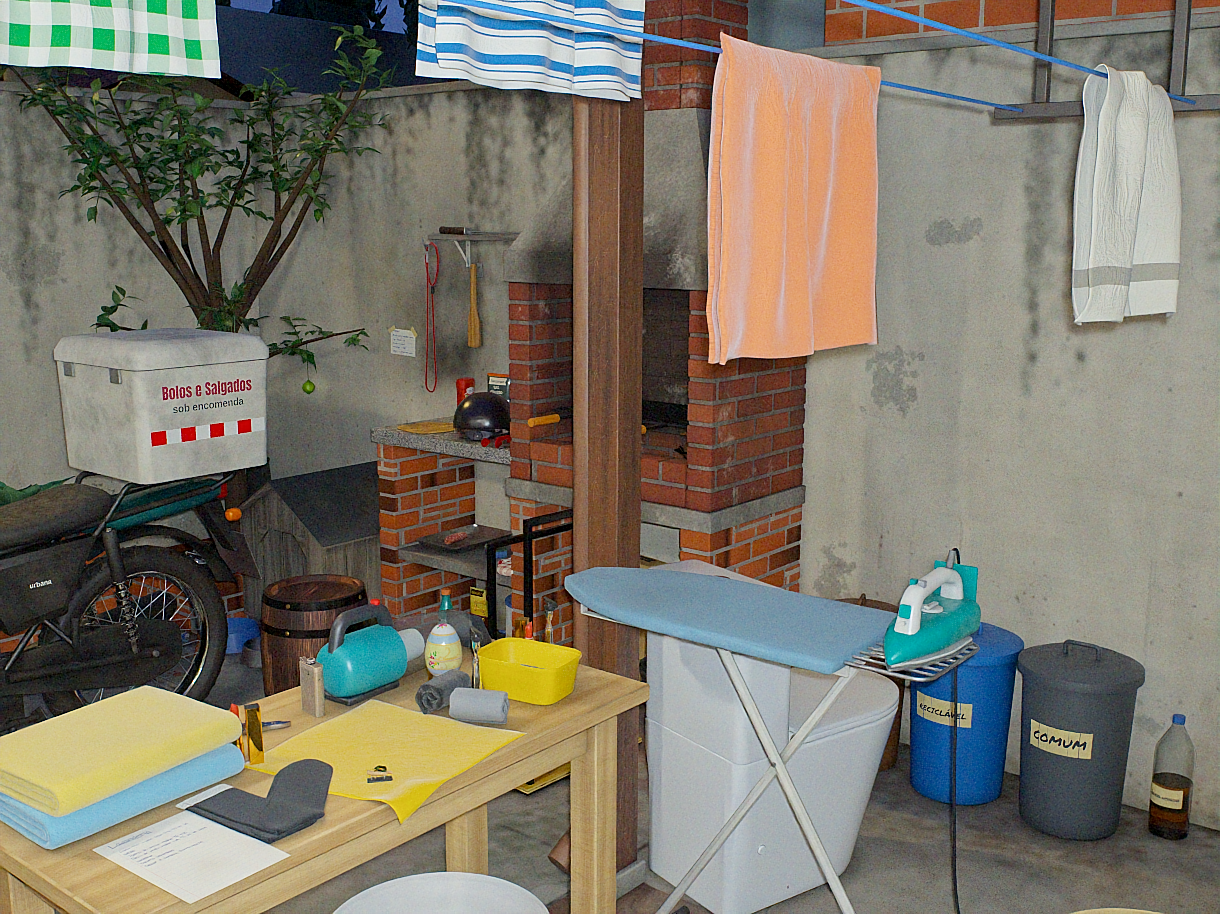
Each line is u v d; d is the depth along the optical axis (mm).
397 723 1992
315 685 2005
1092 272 1633
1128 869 3159
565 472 3971
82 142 4886
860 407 3873
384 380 5259
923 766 3553
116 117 5040
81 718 1772
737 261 1471
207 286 5518
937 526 3766
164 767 1686
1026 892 3051
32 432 4977
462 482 4944
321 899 3008
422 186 4955
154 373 3482
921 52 3589
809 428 3998
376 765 1836
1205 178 3162
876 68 1701
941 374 3690
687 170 3686
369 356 5299
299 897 3016
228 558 4084
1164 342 3281
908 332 3738
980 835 3340
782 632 2328
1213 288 3187
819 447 3985
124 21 1464
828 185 1609
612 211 2743
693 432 3634
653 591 2586
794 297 1570
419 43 1534
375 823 1702
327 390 5508
